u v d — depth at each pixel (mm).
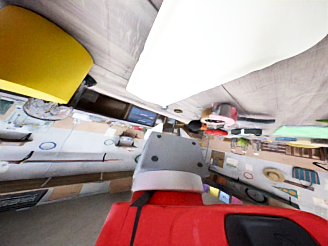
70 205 1312
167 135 117
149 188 64
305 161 1885
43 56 126
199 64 152
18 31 113
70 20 124
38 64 124
